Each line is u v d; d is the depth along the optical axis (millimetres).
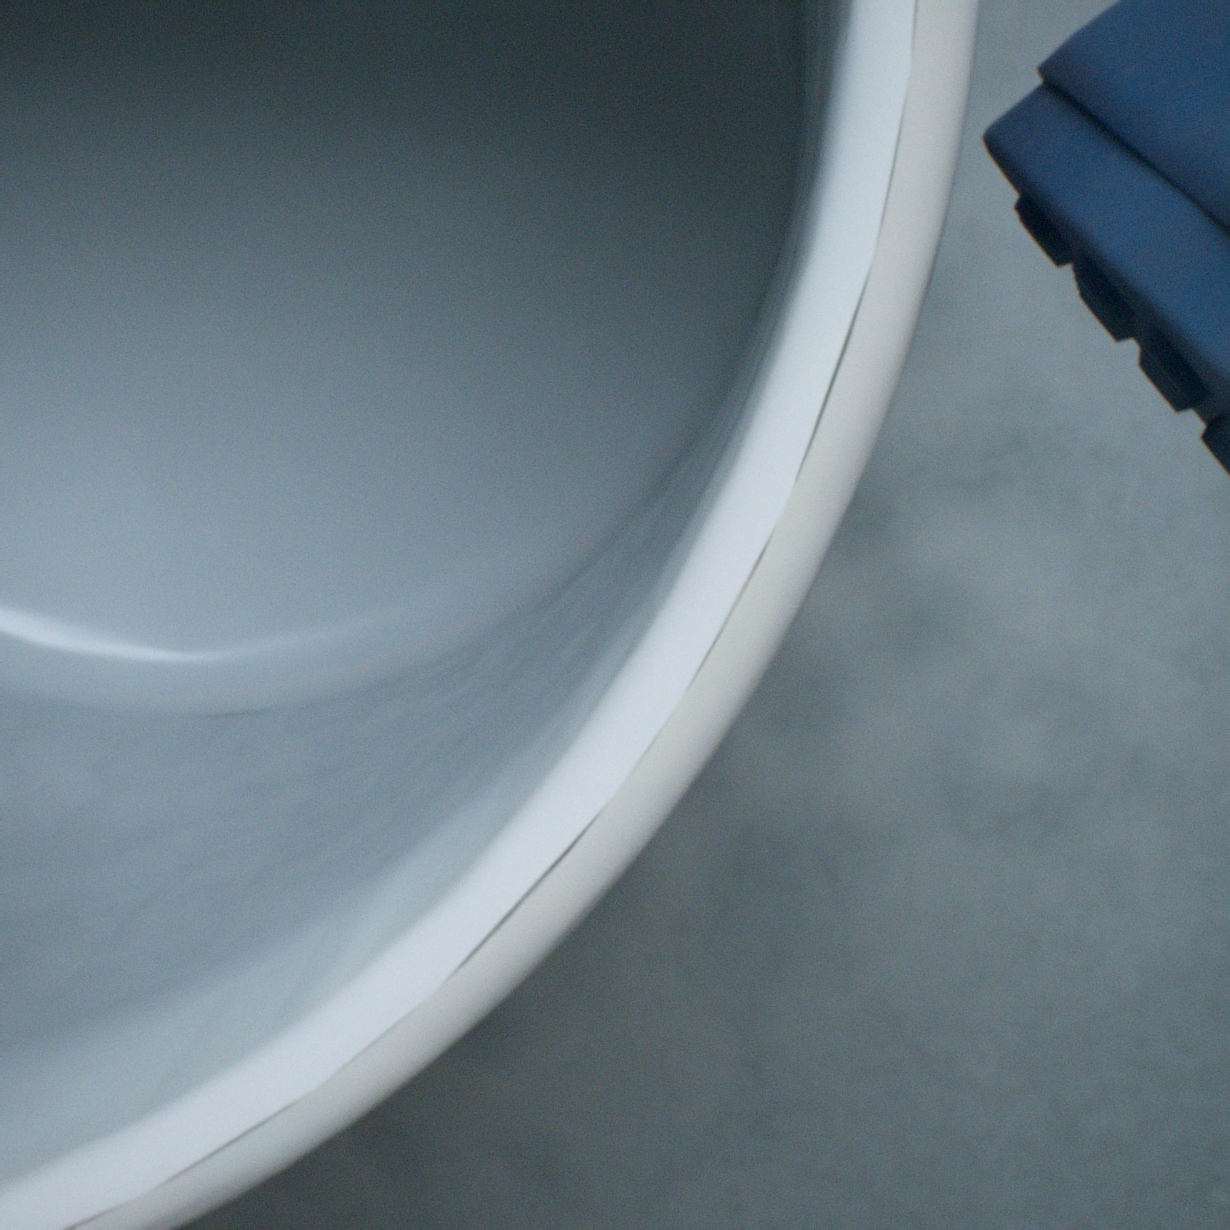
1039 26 193
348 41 188
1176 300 77
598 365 191
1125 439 198
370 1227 211
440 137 189
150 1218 85
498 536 193
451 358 191
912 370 198
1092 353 197
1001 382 198
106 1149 85
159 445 194
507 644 172
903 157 78
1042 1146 207
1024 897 204
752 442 80
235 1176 84
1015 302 197
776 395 80
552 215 189
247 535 194
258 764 168
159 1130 84
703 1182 209
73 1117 91
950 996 205
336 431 193
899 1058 206
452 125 189
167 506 194
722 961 206
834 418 79
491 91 188
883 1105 207
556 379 191
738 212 188
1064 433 198
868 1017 206
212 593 195
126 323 192
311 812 141
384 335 191
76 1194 85
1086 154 90
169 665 195
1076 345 197
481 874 83
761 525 80
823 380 79
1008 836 203
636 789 81
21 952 126
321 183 190
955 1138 207
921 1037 206
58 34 189
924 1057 206
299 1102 83
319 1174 211
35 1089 98
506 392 191
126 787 167
